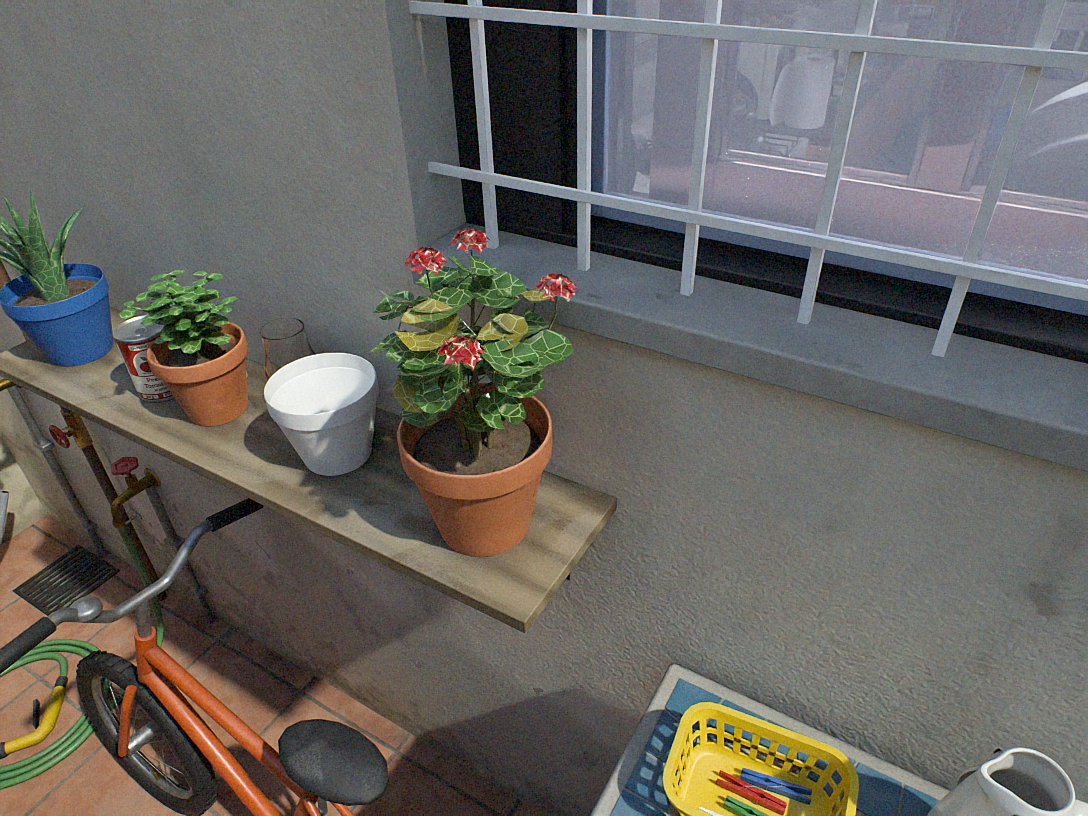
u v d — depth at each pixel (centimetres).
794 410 74.8
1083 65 52.2
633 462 90.2
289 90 87.2
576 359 86.2
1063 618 71.5
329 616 162.6
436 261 70.8
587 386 87.5
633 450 89.2
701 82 66.9
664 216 74.9
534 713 137.3
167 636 197.7
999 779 75.8
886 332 72.4
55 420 186.7
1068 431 60.2
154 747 173.0
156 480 171.5
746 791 87.3
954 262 63.4
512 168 88.5
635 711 119.2
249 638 196.5
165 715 141.1
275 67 86.4
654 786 89.5
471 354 62.7
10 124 123.3
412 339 69.9
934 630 80.2
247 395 112.1
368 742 114.8
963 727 85.3
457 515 81.3
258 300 113.1
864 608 83.6
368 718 177.5
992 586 73.7
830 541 81.1
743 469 82.1
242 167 98.8
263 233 103.9
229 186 102.3
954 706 84.3
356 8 76.5
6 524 225.4
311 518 93.3
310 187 94.1
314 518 93.2
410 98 81.4
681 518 91.0
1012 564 71.3
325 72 83.0
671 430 84.4
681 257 83.8
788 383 71.2
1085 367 66.8
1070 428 60.2
